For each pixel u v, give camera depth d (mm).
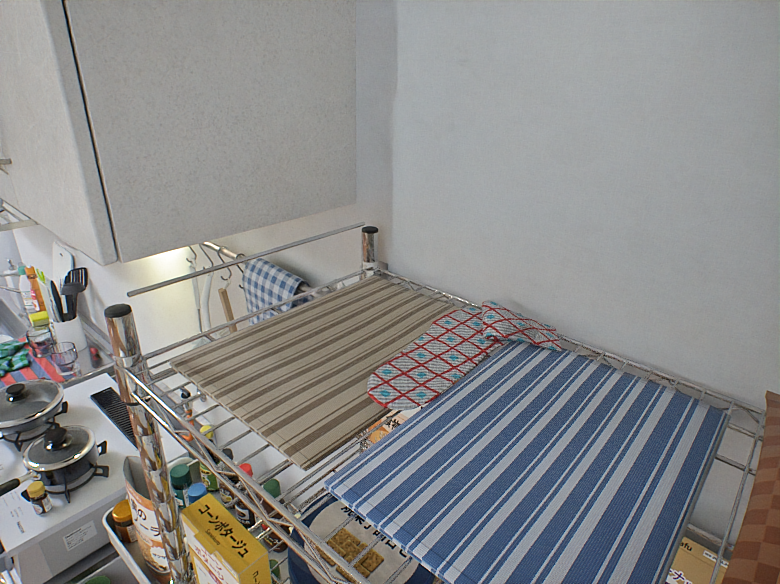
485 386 470
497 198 602
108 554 1299
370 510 338
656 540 326
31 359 1792
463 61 576
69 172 488
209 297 1202
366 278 708
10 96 543
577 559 309
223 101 554
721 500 534
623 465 385
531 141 552
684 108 447
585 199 532
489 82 563
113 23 452
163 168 527
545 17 501
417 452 389
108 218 503
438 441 401
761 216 434
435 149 639
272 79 592
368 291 652
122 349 484
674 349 519
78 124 457
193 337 550
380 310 606
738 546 296
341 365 499
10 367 1736
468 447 397
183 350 1418
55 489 1264
